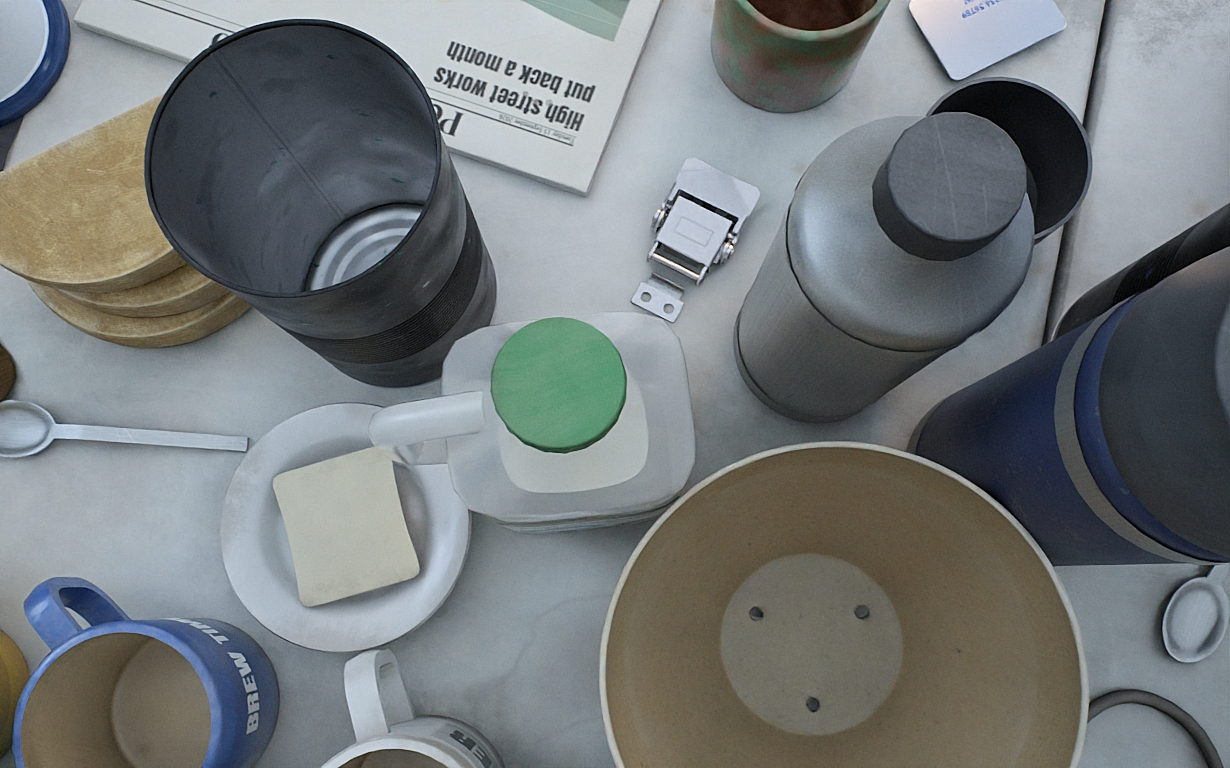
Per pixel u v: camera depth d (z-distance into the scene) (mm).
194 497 570
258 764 547
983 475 449
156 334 560
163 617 560
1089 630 554
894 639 543
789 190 596
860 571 548
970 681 505
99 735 529
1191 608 554
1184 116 601
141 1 610
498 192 597
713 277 588
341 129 494
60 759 489
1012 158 338
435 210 401
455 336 527
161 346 578
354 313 420
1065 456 366
